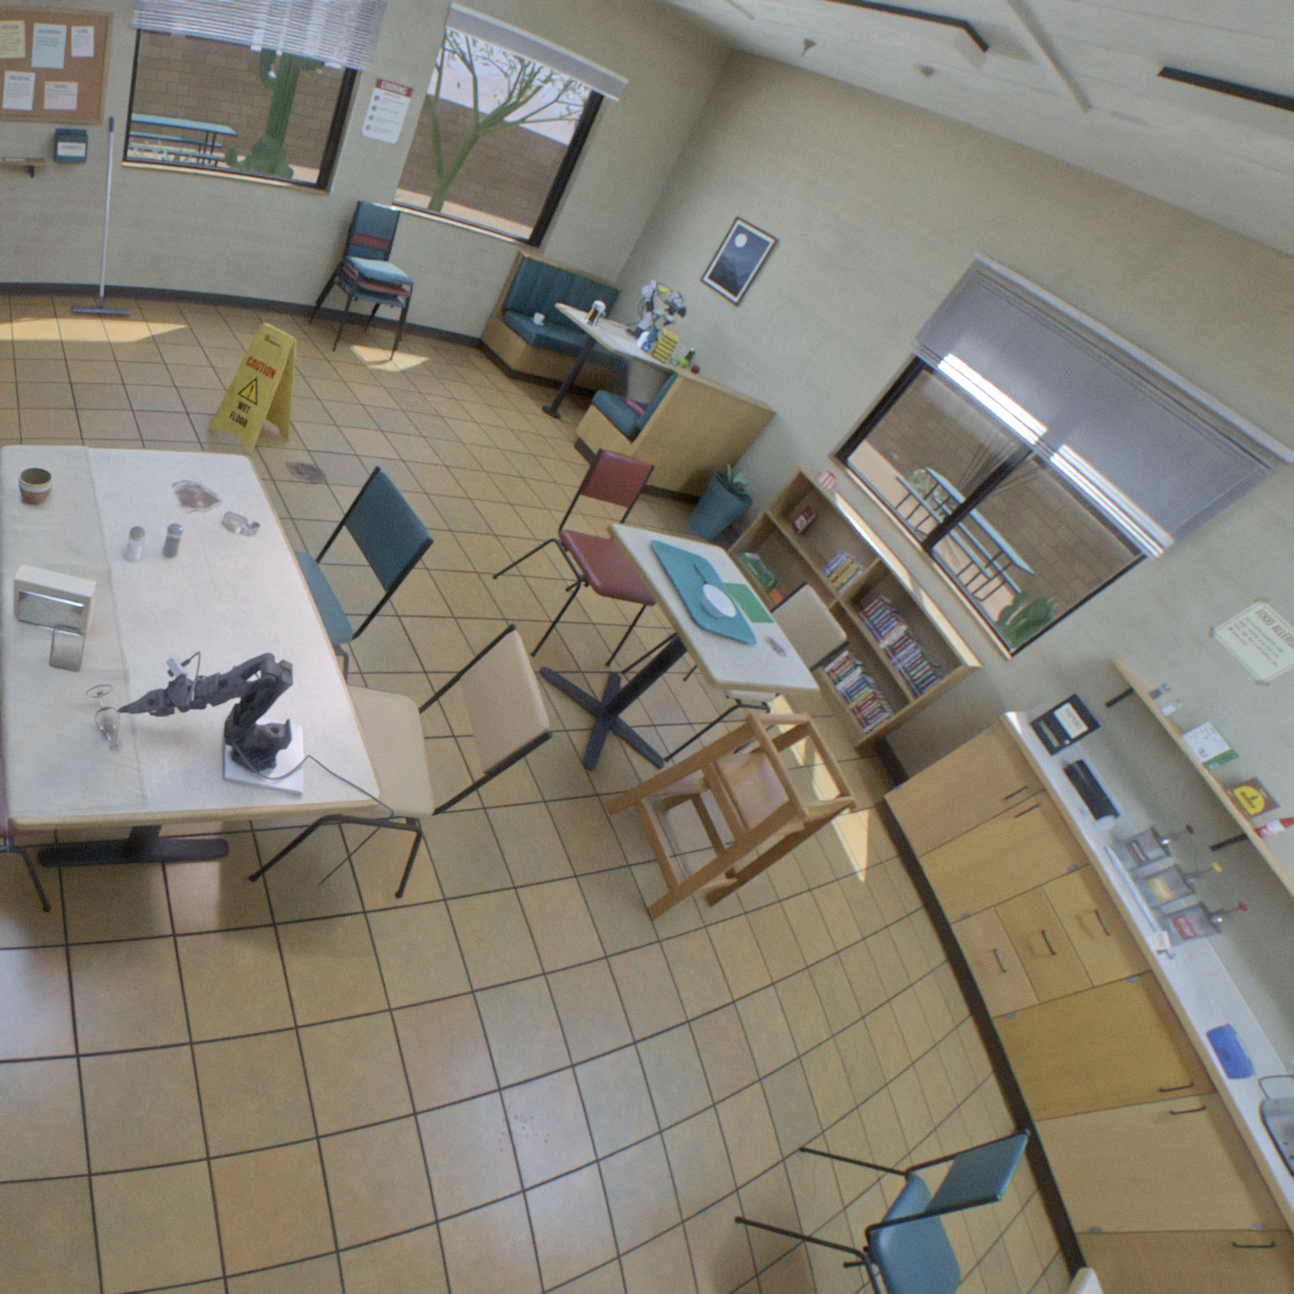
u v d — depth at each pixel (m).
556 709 2.427
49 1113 1.558
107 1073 1.623
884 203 1.788
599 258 3.822
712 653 1.635
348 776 1.280
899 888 2.025
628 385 4.135
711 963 1.827
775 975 1.795
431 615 2.657
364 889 1.949
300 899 1.921
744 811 1.584
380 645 2.526
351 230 3.702
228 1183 1.478
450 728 2.325
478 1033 1.705
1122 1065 0.936
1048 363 1.259
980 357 1.566
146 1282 1.337
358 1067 1.650
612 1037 1.690
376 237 3.745
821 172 2.067
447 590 2.763
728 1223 1.325
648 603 2.239
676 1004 1.745
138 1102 1.585
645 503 3.566
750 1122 1.499
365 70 2.874
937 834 1.900
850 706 2.569
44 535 1.596
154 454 1.841
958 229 1.469
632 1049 1.665
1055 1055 1.203
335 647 1.933
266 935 1.855
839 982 1.768
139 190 3.629
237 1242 1.396
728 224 2.831
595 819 2.142
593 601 2.865
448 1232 1.396
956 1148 1.320
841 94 1.743
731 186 2.695
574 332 4.177
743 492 3.135
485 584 2.821
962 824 1.770
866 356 2.209
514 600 2.782
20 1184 1.455
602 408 3.490
